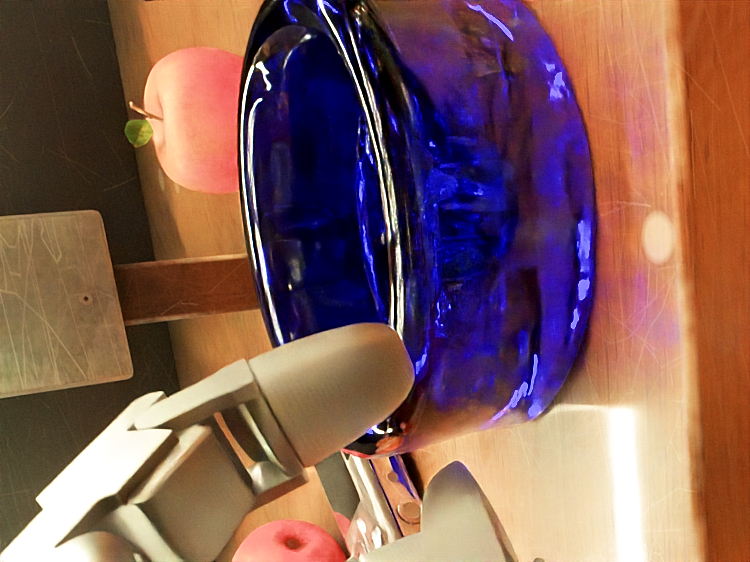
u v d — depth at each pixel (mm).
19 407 687
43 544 164
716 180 230
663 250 235
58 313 433
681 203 227
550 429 299
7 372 426
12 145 650
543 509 315
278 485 203
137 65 632
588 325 269
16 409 686
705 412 243
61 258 428
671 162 225
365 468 384
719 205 232
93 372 446
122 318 456
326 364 195
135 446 183
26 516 705
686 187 226
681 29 216
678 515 255
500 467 333
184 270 485
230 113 395
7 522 698
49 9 644
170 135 395
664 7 214
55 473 710
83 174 678
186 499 179
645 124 229
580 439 286
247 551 463
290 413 194
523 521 328
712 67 222
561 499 304
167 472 176
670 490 256
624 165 239
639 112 230
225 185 418
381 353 201
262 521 629
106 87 674
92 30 661
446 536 179
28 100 649
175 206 630
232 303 501
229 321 582
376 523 381
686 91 220
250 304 507
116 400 723
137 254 710
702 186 228
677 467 251
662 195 230
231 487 190
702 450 245
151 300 479
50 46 649
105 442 190
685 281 232
